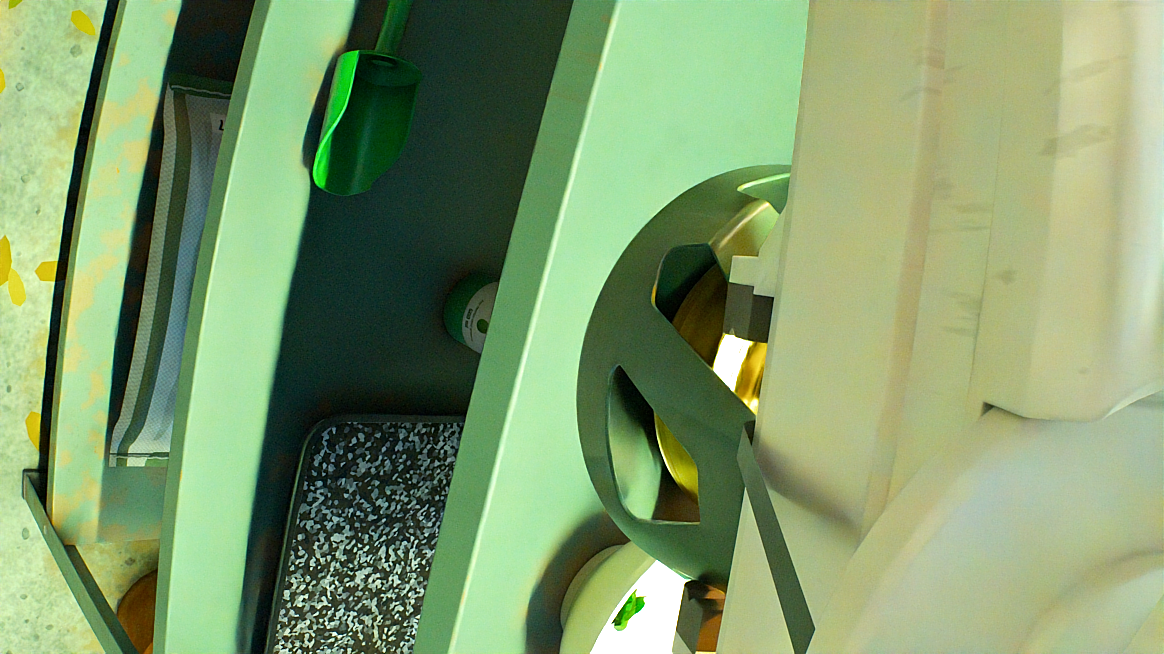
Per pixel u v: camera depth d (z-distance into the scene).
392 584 0.870
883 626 0.071
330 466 0.781
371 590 0.857
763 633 0.119
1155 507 0.075
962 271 0.089
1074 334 0.068
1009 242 0.077
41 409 1.081
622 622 0.543
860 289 0.105
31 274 1.020
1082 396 0.066
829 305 0.113
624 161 0.447
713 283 0.205
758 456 0.129
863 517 0.099
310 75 0.679
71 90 0.982
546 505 0.492
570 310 0.456
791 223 0.127
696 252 0.219
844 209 0.111
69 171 1.015
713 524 0.166
